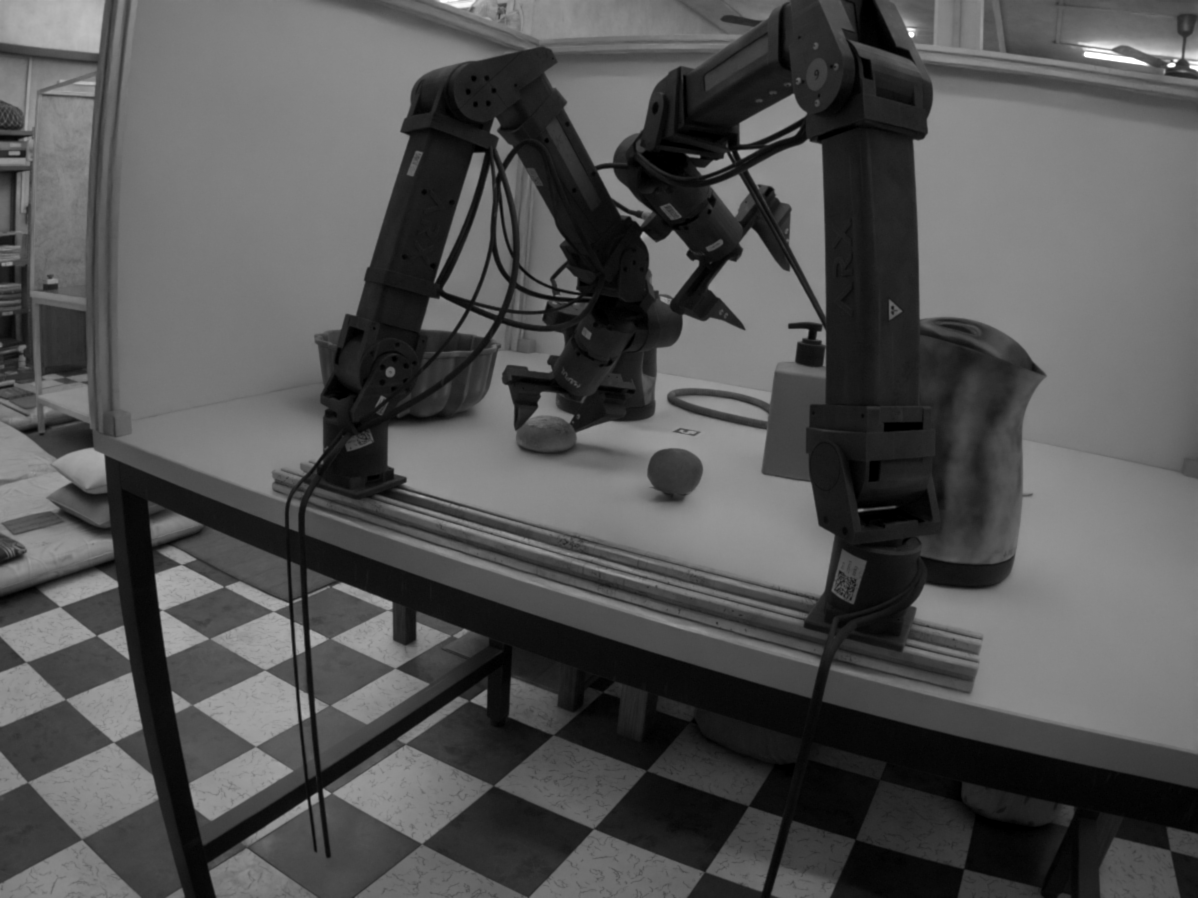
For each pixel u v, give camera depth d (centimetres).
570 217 79.8
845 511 51.9
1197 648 56.3
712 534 77.5
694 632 58.2
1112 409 123.4
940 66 125.9
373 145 128.6
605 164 82.7
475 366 110.8
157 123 92.1
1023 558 75.9
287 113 111.1
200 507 85.5
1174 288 114.2
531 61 72.4
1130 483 108.5
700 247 82.1
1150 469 118.7
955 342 66.3
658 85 74.9
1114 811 46.2
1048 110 118.7
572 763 183.6
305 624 72.3
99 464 259.0
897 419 52.3
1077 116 116.4
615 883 145.8
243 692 195.6
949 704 50.1
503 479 88.9
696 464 84.8
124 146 88.7
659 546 73.6
